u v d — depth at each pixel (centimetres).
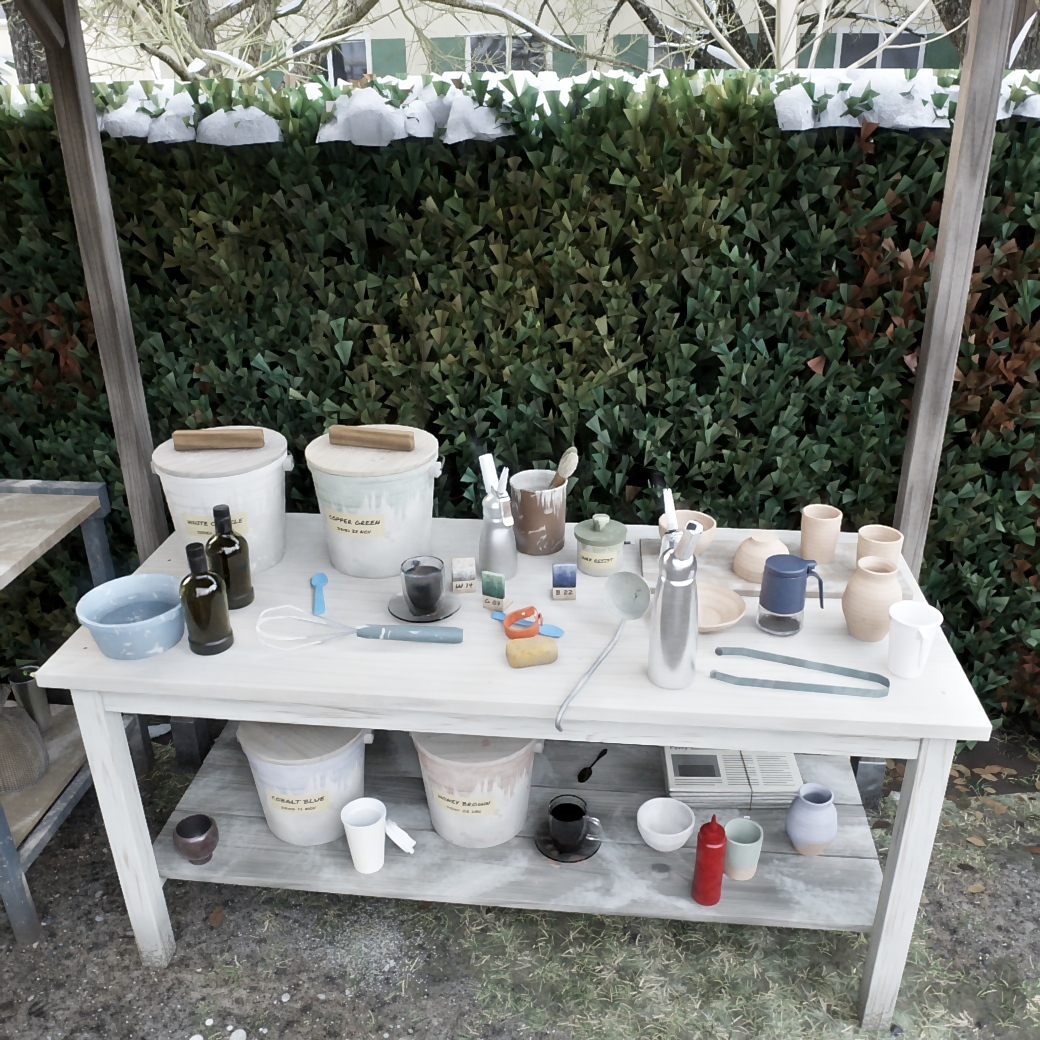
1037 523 227.0
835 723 154.0
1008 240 212.8
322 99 212.9
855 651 171.4
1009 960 200.8
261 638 178.1
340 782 199.8
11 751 218.0
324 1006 194.0
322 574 198.8
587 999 194.9
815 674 165.1
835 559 199.9
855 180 206.5
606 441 231.5
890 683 162.3
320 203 256.7
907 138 197.8
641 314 223.2
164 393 242.8
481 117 203.9
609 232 217.8
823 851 201.1
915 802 163.0
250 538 196.4
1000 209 202.9
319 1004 194.5
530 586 194.7
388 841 205.8
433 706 161.3
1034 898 215.9
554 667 168.3
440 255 217.6
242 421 244.4
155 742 272.3
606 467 254.0
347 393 252.1
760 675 165.2
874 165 210.4
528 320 222.7
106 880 225.2
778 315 214.9
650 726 163.1
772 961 202.4
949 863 226.4
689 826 198.2
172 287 232.0
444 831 204.4
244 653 173.6
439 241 216.7
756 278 212.7
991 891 218.2
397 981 199.4
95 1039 187.0
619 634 175.9
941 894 217.8
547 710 159.1
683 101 202.9
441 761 192.1
